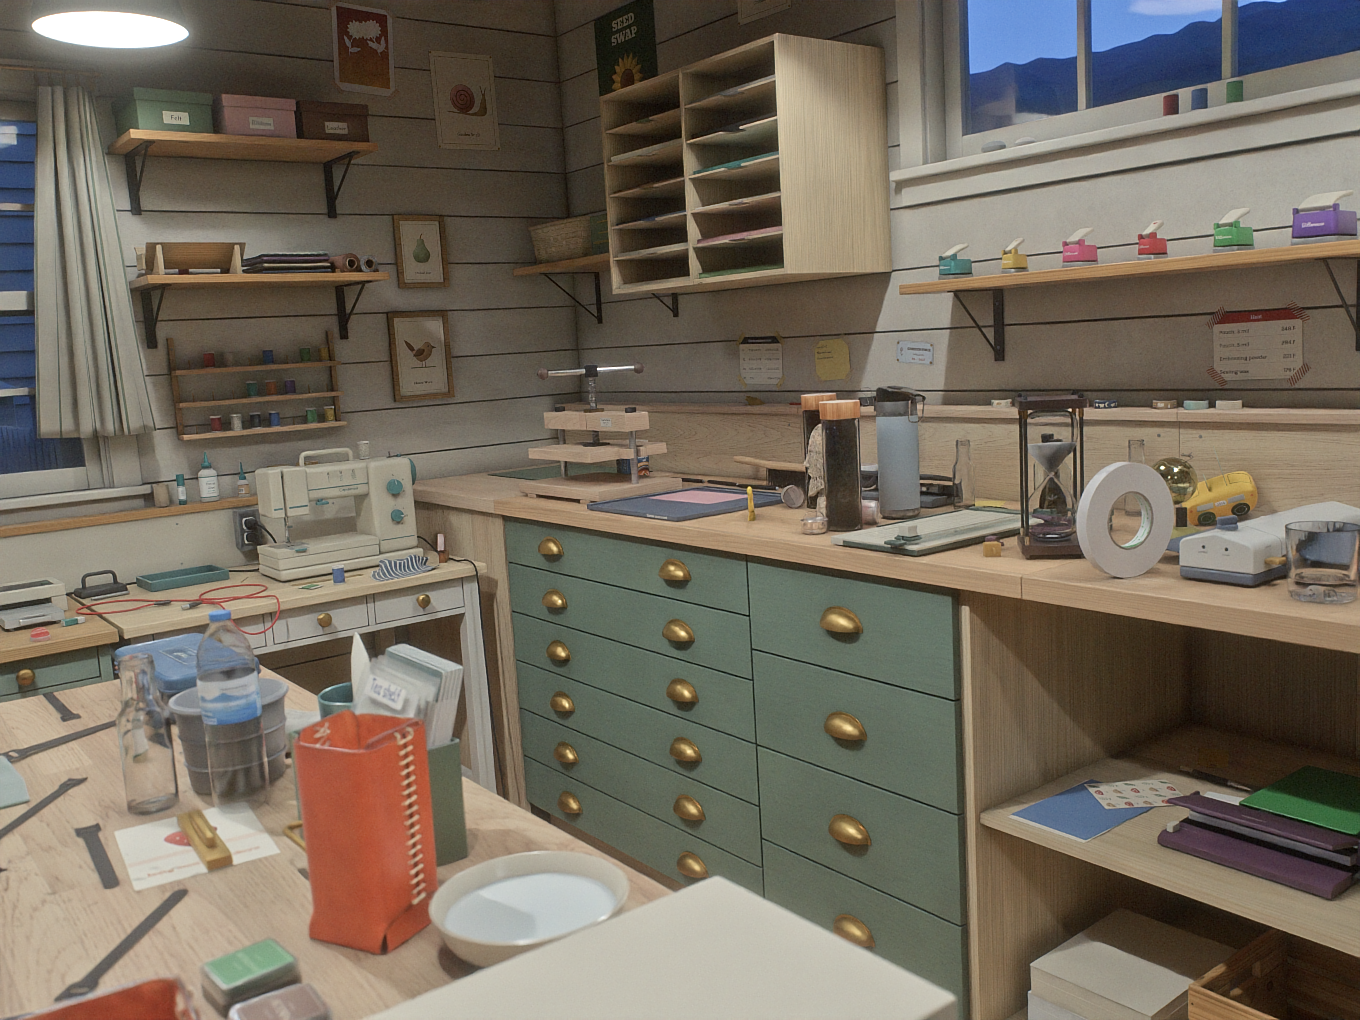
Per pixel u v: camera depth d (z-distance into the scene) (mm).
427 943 794
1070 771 2080
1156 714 2237
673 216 2876
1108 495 1651
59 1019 474
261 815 1038
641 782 2672
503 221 3688
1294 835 1623
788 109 2545
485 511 3047
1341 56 2001
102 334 2935
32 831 1033
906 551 1933
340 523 3358
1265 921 1565
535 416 3808
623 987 585
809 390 3050
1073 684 2066
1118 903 2205
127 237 3043
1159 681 2235
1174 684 2268
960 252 2613
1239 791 1957
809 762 2216
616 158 3042
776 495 2657
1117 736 2162
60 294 2936
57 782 1154
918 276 2716
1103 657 2116
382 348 3480
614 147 3074
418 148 3502
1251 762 2078
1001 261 2531
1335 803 1817
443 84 3533
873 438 2756
